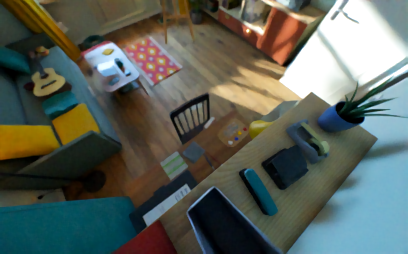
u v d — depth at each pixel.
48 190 1.497
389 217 0.274
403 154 0.377
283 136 0.520
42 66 1.886
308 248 0.342
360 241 0.275
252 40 2.574
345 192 0.410
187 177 0.834
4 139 1.108
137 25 3.015
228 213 0.412
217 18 2.969
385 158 0.411
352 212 0.340
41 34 1.922
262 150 0.498
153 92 2.242
